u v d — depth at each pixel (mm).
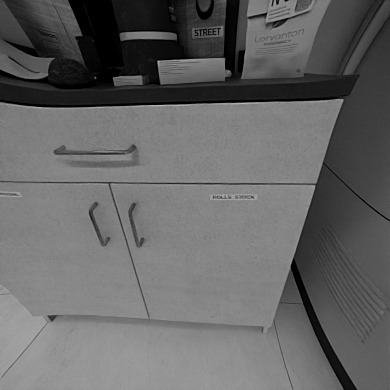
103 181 507
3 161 501
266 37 422
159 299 763
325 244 758
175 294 738
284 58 431
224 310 767
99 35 765
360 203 587
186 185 493
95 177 503
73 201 549
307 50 421
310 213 891
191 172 473
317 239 823
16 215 593
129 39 473
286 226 533
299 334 869
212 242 587
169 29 478
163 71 407
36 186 532
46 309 864
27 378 841
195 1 565
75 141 457
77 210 564
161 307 792
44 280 758
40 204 564
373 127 560
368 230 560
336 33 644
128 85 441
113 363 817
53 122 438
